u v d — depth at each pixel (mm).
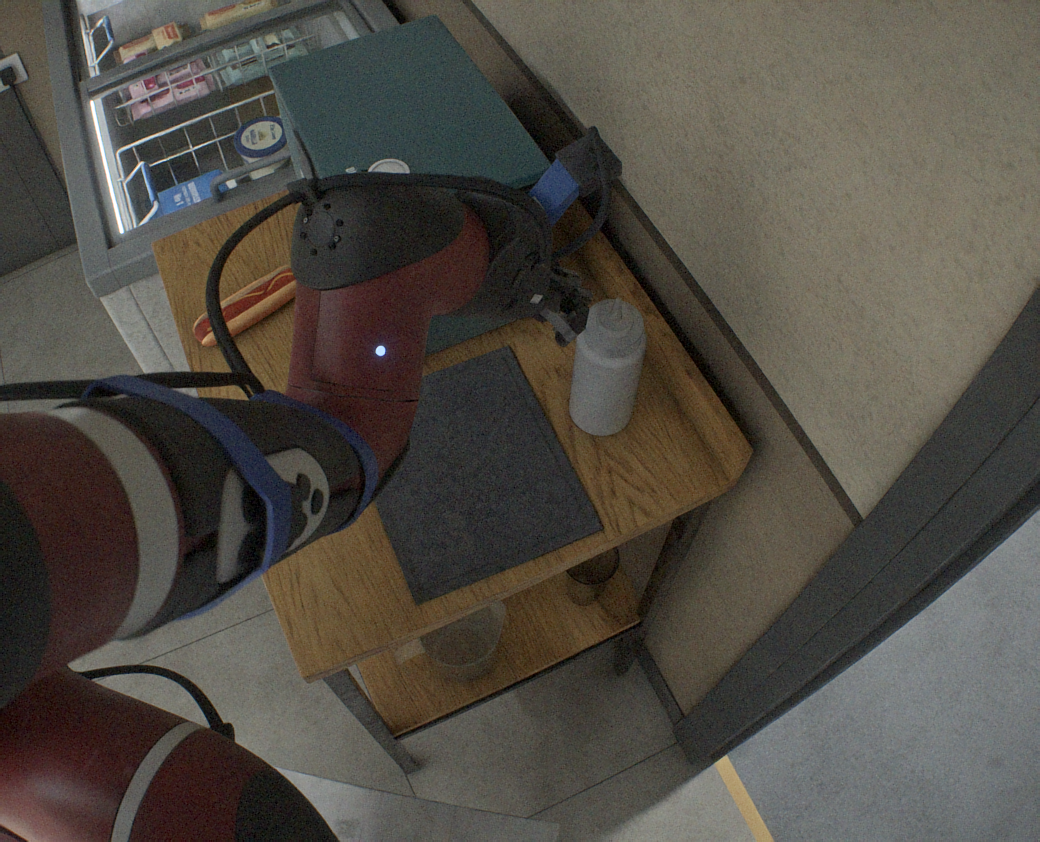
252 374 500
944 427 595
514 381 1001
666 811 1577
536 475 942
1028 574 1780
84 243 1203
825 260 681
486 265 610
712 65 713
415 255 533
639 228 985
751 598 1087
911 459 668
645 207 950
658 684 1652
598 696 1698
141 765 482
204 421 348
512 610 1406
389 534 911
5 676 213
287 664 1739
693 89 758
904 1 474
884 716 1646
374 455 518
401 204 529
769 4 603
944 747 1600
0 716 451
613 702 1691
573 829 1566
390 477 535
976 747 1592
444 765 1635
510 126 888
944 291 559
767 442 898
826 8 547
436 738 1662
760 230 755
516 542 905
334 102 914
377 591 884
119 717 512
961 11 432
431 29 976
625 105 892
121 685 1711
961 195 505
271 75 945
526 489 934
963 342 559
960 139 485
